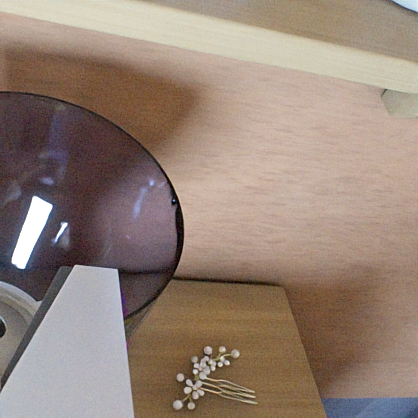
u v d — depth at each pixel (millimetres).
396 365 1089
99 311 90
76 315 88
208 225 755
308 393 771
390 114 653
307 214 777
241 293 823
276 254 818
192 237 764
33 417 64
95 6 346
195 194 716
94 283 100
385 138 715
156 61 589
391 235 838
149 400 695
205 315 784
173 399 706
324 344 994
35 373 72
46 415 64
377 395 1153
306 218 781
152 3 354
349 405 1158
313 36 393
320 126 684
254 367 766
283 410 746
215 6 374
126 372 75
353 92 660
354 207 785
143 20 357
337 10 422
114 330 85
